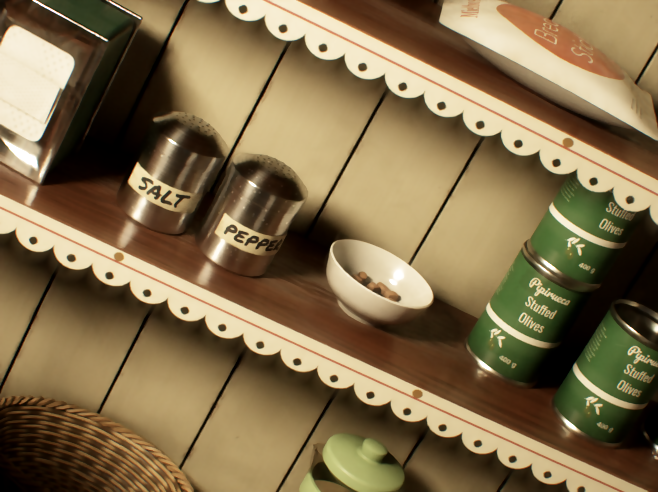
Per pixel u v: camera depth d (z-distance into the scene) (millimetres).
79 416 1645
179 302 1398
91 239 1377
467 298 1600
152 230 1437
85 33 1357
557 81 1346
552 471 1456
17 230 1375
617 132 1405
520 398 1500
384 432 1661
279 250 1525
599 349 1473
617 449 1505
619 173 1343
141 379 1643
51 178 1429
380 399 1431
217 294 1396
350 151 1543
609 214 1442
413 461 1674
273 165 1432
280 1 1292
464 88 1317
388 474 1573
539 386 1541
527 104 1345
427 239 1576
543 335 1493
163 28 1499
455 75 1317
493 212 1564
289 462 1678
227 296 1399
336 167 1549
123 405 1656
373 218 1569
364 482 1548
